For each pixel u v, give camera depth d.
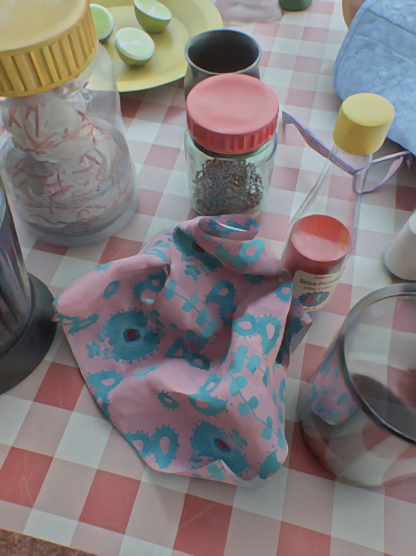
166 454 0.287
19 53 0.238
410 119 0.387
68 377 0.318
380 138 0.204
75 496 0.279
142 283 0.330
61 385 0.315
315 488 0.281
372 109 0.202
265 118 0.313
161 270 0.317
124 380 0.306
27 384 0.316
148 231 0.387
